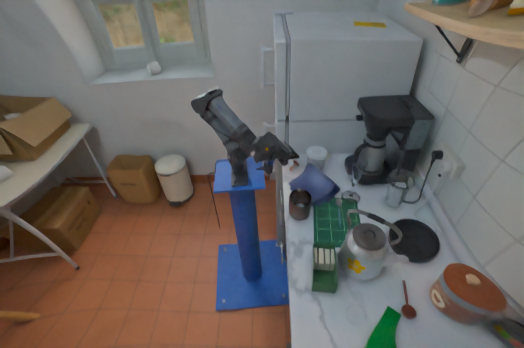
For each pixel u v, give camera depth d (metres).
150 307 1.676
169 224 2.195
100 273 1.859
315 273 0.883
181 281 1.818
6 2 1.670
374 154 1.123
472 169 0.845
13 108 1.910
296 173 1.260
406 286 0.831
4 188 1.495
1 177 1.524
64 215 1.908
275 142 1.012
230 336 1.542
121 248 2.023
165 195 2.366
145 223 2.208
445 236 0.965
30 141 1.619
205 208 2.314
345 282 0.856
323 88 1.182
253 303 1.681
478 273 0.732
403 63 1.103
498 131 0.749
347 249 0.825
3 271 1.938
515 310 0.746
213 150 2.341
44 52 1.806
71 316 1.655
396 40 1.044
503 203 0.741
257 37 1.749
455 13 0.688
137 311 1.655
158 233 2.129
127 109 2.086
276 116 1.274
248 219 1.395
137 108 2.081
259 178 1.228
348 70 1.129
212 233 2.115
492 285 0.711
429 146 1.105
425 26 1.093
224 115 1.060
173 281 1.818
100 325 1.600
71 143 1.828
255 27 1.709
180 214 2.272
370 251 0.781
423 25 1.107
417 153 1.078
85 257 1.961
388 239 0.961
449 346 0.712
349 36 1.068
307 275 0.880
